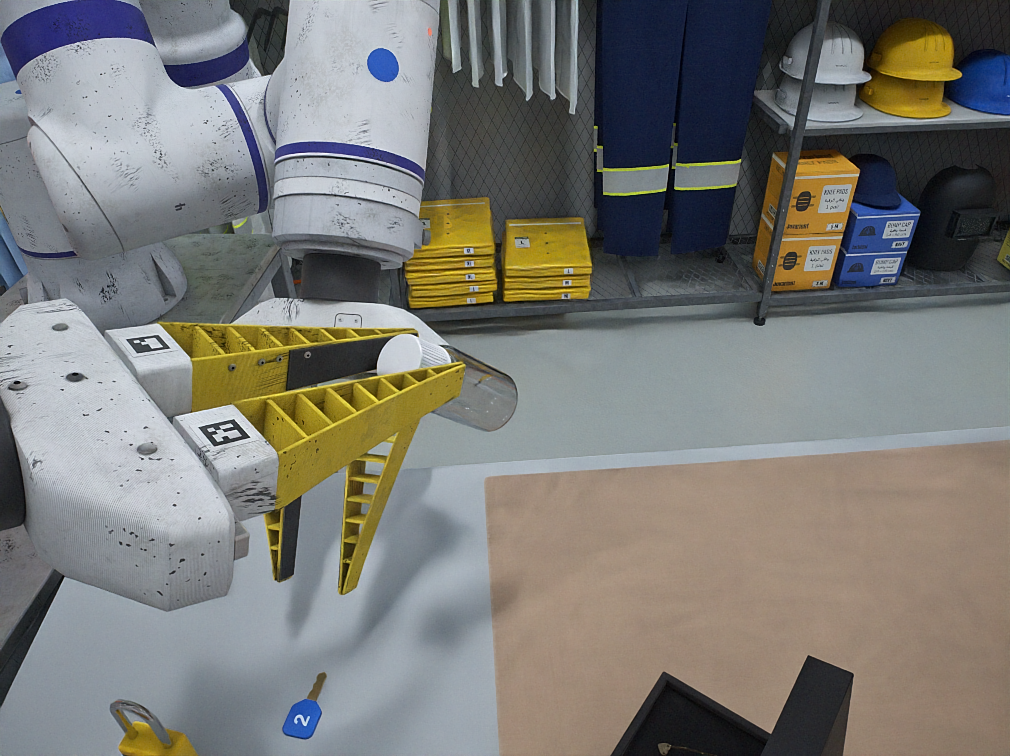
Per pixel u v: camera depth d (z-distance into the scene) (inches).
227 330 13.18
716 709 18.16
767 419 78.60
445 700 19.65
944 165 101.36
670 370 86.14
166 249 39.01
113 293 35.67
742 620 21.28
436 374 13.46
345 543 18.79
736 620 21.28
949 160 100.94
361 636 21.31
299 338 13.52
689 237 94.36
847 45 79.65
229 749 18.73
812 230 87.31
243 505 10.05
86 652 21.10
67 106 18.88
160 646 21.21
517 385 84.79
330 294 18.38
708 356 88.12
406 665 20.52
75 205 18.80
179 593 8.65
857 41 80.45
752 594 21.98
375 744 18.74
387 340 14.51
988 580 22.03
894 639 20.58
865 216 86.28
